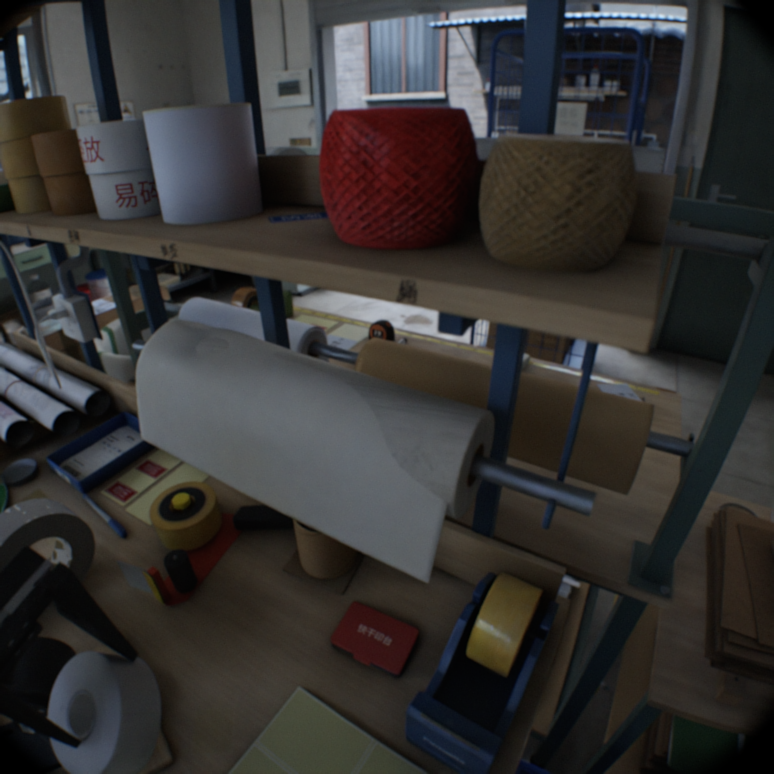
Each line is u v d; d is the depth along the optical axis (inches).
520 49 184.34
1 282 118.67
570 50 174.87
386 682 19.44
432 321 132.47
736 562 28.81
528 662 16.94
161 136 14.64
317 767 16.23
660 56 159.14
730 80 81.37
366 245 12.32
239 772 15.96
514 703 16.53
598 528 26.67
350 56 223.79
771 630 23.91
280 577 24.37
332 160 11.55
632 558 24.45
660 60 159.84
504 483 14.95
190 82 152.96
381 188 11.05
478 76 198.45
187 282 147.39
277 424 17.09
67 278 32.58
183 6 139.93
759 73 77.30
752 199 89.31
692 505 20.01
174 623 21.88
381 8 108.23
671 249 101.45
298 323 35.12
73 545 22.71
